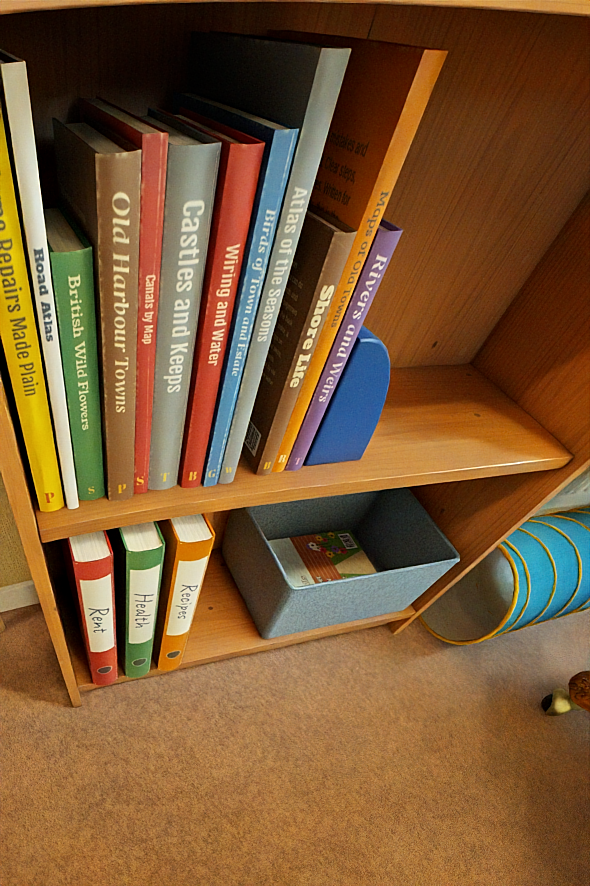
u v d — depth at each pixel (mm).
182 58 235
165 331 257
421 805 687
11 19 207
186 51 233
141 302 236
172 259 218
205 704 776
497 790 691
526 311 427
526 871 632
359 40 179
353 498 733
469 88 268
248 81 192
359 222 218
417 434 437
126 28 219
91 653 595
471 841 658
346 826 680
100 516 382
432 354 491
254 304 245
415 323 448
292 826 684
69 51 223
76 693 719
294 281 264
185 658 716
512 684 777
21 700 789
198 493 393
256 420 371
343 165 214
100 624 521
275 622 668
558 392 423
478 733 737
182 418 327
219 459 368
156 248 210
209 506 397
